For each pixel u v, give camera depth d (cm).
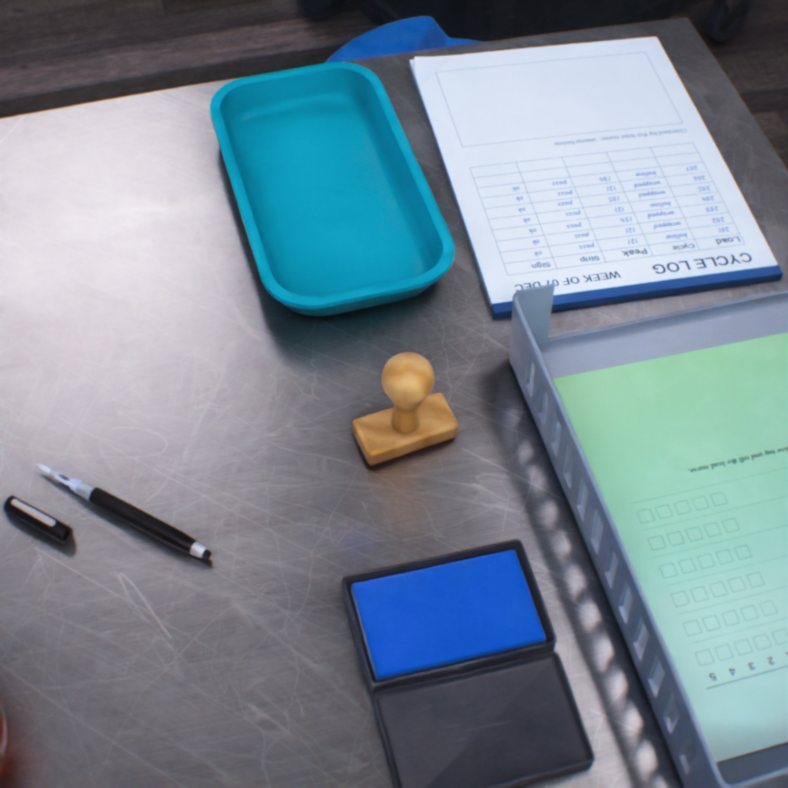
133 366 87.7
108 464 82.8
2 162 100.0
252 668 74.3
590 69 106.5
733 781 69.7
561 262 93.0
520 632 74.4
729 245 94.4
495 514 80.9
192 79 244.7
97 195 97.7
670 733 70.1
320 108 103.4
